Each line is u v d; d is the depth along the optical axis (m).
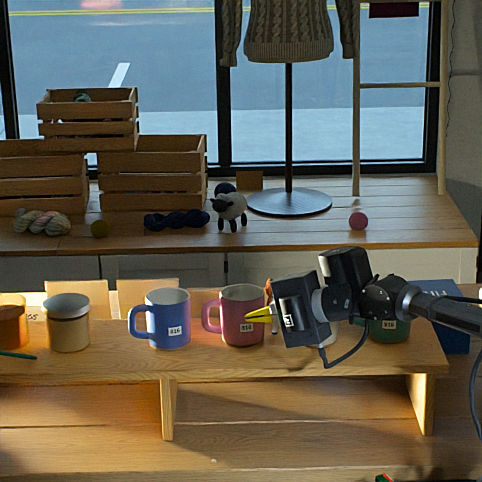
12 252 3.772
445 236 3.821
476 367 1.512
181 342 1.928
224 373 1.864
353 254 1.608
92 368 1.874
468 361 2.192
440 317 1.518
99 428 1.968
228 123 4.468
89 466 1.849
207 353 1.920
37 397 2.083
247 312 1.911
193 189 4.091
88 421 1.993
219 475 1.834
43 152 4.056
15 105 4.467
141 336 1.933
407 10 4.176
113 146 4.039
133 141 4.033
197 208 4.117
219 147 4.507
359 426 1.957
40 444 1.920
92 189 4.421
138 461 1.861
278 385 2.111
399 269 3.815
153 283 2.167
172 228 3.955
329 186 4.399
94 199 4.296
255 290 1.968
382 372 1.866
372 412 2.004
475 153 4.487
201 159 4.175
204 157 4.304
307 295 1.660
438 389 2.083
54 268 3.795
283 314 1.671
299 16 3.855
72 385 2.131
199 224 3.936
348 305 1.629
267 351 1.923
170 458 1.868
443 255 3.791
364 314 1.618
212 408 2.030
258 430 1.951
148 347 1.948
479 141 4.469
